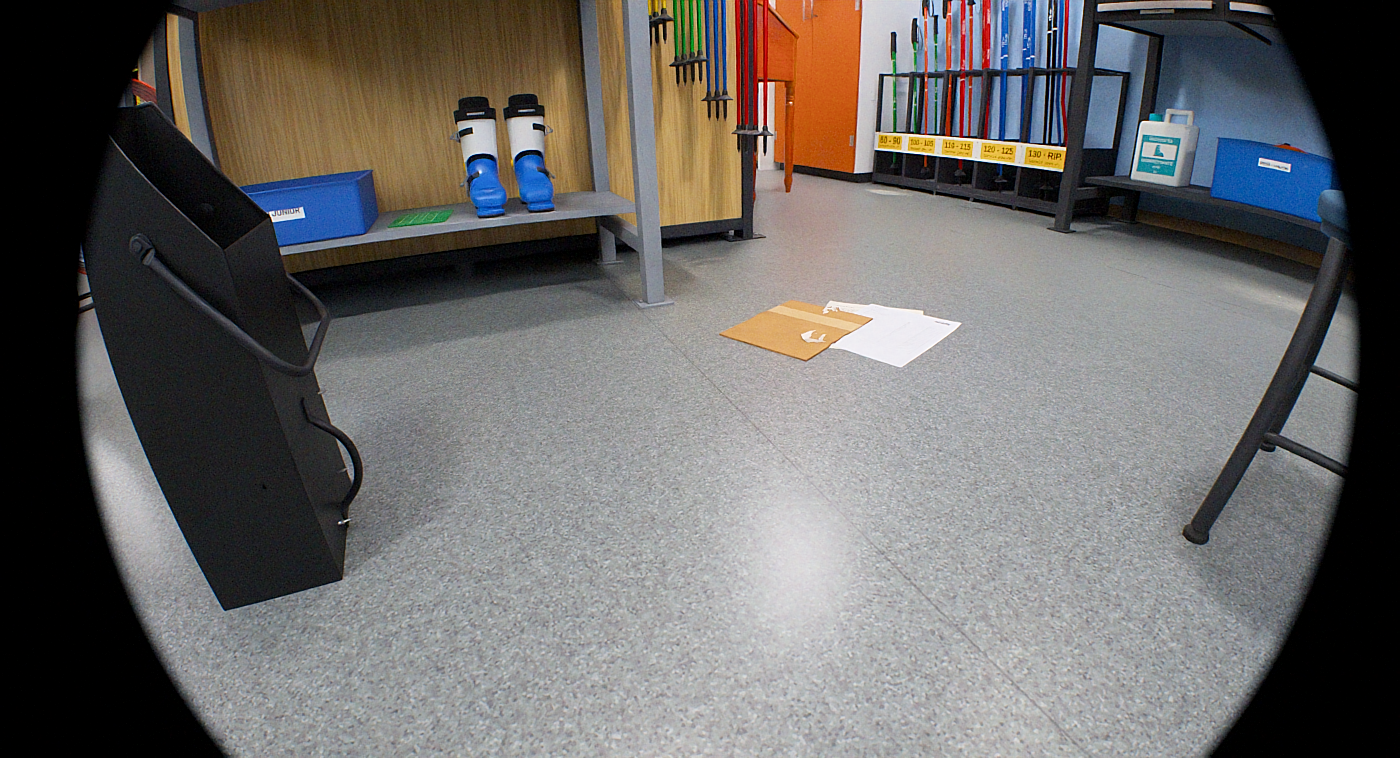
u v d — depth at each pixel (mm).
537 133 1351
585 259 1791
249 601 511
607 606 533
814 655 478
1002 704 421
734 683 455
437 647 484
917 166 3129
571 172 1683
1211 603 485
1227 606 478
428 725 413
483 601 537
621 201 1464
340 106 1366
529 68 1533
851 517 645
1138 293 1378
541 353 1102
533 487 708
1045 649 466
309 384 614
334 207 1123
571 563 586
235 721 387
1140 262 1662
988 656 465
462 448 793
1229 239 1945
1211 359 1001
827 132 3492
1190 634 457
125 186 360
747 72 1648
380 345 1159
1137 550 566
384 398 937
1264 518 585
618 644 493
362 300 1457
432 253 1586
